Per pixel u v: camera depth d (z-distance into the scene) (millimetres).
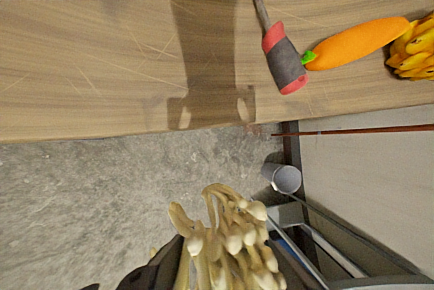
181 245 86
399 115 593
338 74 198
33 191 844
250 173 1141
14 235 846
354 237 765
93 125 135
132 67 140
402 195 623
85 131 134
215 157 1064
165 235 1002
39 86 128
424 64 188
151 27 143
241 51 166
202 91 157
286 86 159
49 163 848
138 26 140
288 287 66
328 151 822
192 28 152
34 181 842
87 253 909
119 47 137
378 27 150
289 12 177
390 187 642
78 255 901
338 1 190
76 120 132
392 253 701
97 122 135
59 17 130
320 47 161
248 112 171
